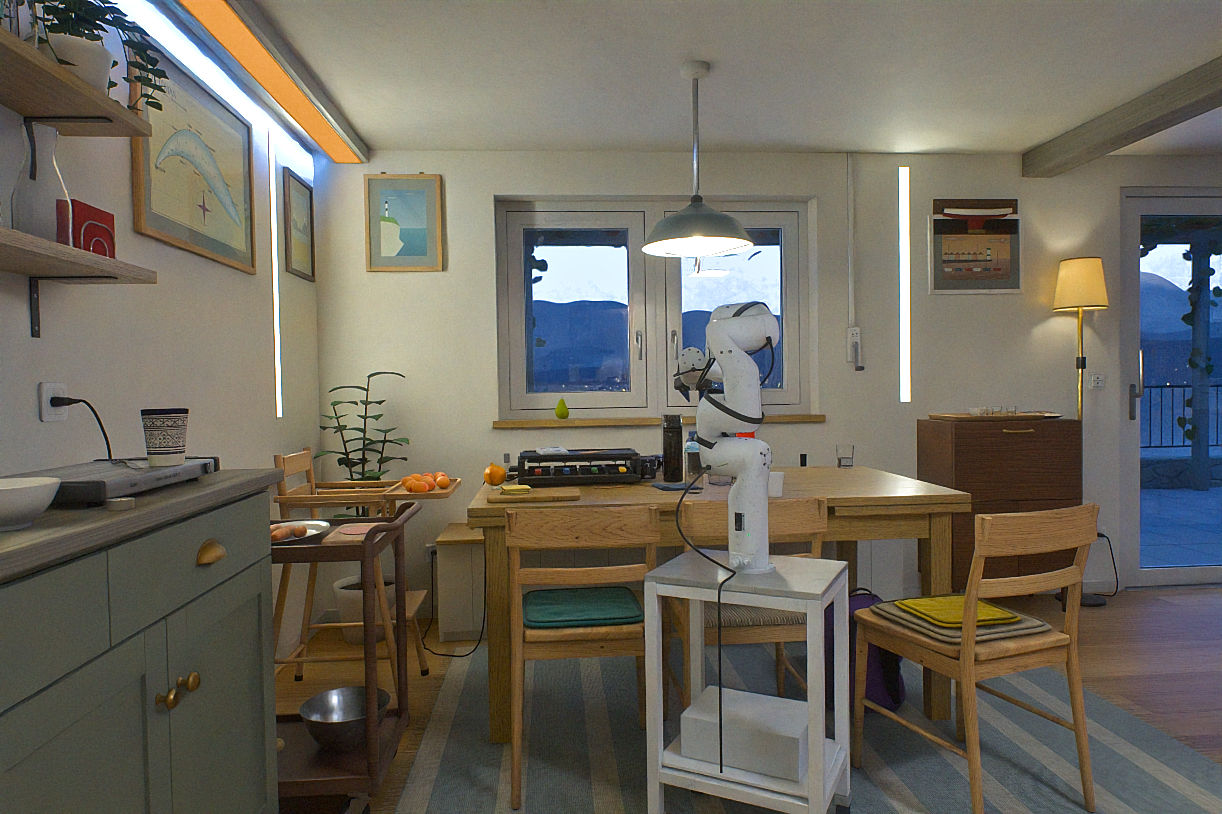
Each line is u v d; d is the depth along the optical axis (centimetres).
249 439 281.9
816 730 162.5
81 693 108.7
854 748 219.9
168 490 145.5
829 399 385.6
